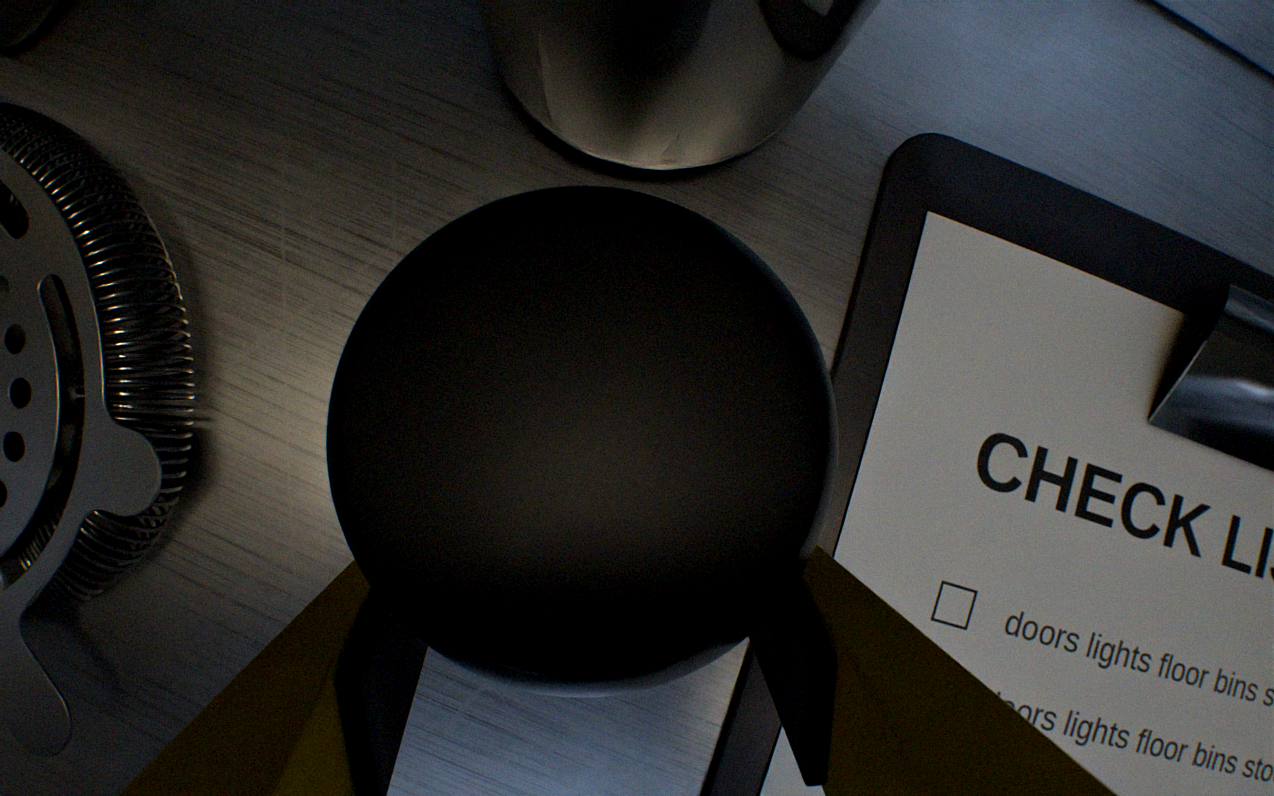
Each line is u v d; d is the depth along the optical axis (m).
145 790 0.050
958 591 0.155
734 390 0.070
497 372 0.068
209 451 0.150
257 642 0.148
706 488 0.069
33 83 0.151
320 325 0.153
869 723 0.063
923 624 0.154
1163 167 0.170
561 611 0.068
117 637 0.146
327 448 0.072
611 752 0.152
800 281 0.161
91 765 0.143
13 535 0.125
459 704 0.150
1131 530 0.159
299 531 0.150
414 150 0.157
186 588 0.147
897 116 0.165
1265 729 0.159
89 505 0.124
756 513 0.070
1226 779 0.157
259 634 0.148
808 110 0.164
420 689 0.150
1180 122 0.171
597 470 0.068
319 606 0.078
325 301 0.153
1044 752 0.054
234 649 0.147
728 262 0.072
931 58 0.167
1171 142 0.171
